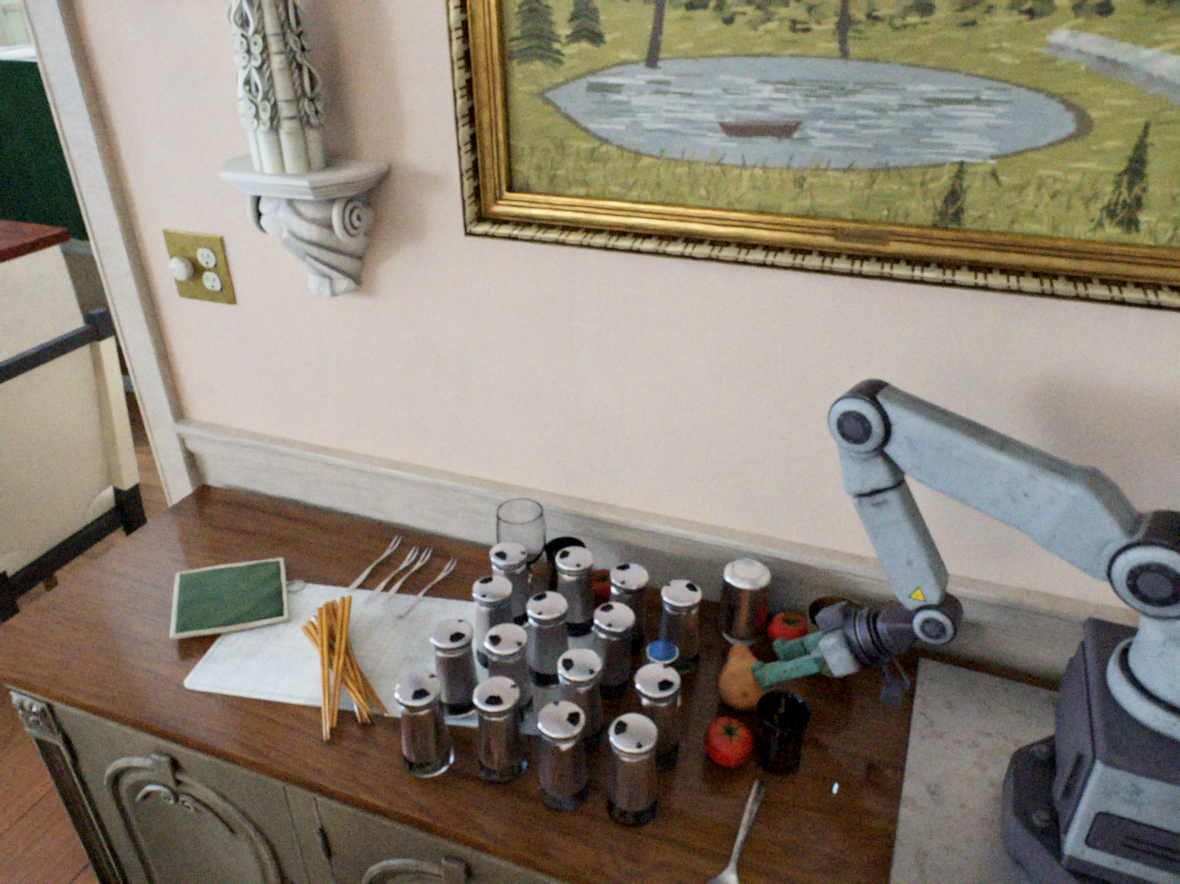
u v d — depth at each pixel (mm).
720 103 980
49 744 1306
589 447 1285
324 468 1488
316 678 1168
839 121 945
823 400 1118
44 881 1751
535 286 1192
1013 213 926
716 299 1106
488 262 1201
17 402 1791
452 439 1373
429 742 1005
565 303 1187
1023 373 1013
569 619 1220
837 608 1026
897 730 1087
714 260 1040
